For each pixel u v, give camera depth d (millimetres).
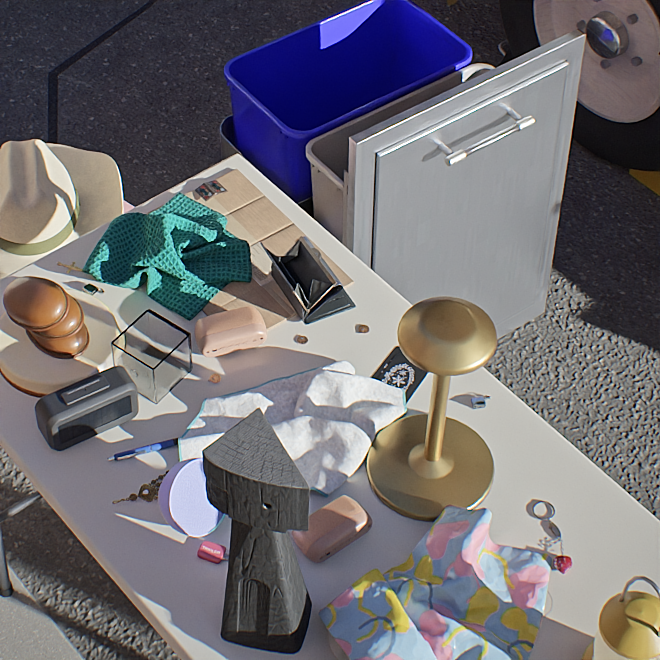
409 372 2183
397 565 1958
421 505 2007
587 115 3520
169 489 1938
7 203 2639
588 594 1926
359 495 2035
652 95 3362
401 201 2697
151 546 1977
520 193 2910
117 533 1991
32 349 2170
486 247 2948
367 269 2324
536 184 2925
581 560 1962
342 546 1962
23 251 2684
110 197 2793
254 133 2970
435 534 1937
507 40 3640
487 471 2046
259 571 1787
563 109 2849
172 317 2255
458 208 2815
